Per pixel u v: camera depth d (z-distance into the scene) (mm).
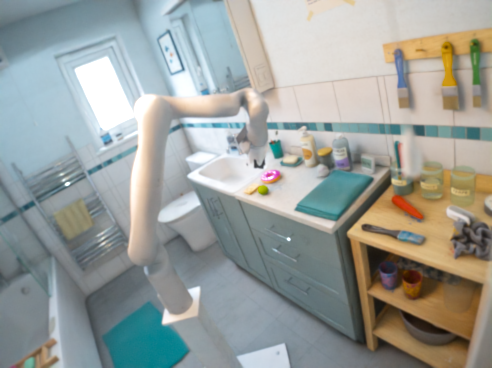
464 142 899
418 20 830
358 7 964
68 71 2258
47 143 2122
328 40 1137
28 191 2009
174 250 2727
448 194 972
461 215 819
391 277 1015
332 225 984
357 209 1070
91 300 2388
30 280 2042
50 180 2095
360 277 1078
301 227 1148
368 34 991
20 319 1955
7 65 1822
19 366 1140
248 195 1396
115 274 2605
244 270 2164
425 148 1031
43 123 2082
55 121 2136
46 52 2006
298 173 1430
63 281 2057
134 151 2571
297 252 1282
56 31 2020
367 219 1020
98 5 2175
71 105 2193
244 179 1928
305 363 1356
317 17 1117
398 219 960
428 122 973
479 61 725
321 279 1251
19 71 1910
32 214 2107
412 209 932
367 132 1212
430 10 785
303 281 1385
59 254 2273
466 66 786
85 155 2313
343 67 1150
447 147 958
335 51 1139
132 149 2557
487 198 828
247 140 993
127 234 2634
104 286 2530
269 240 1450
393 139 1126
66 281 2141
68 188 2263
